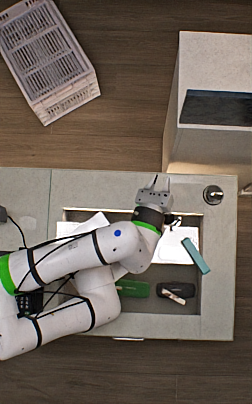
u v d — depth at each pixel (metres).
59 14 2.615
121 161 2.908
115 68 2.987
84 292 1.653
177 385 2.729
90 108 2.955
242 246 2.832
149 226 1.442
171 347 2.759
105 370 2.745
